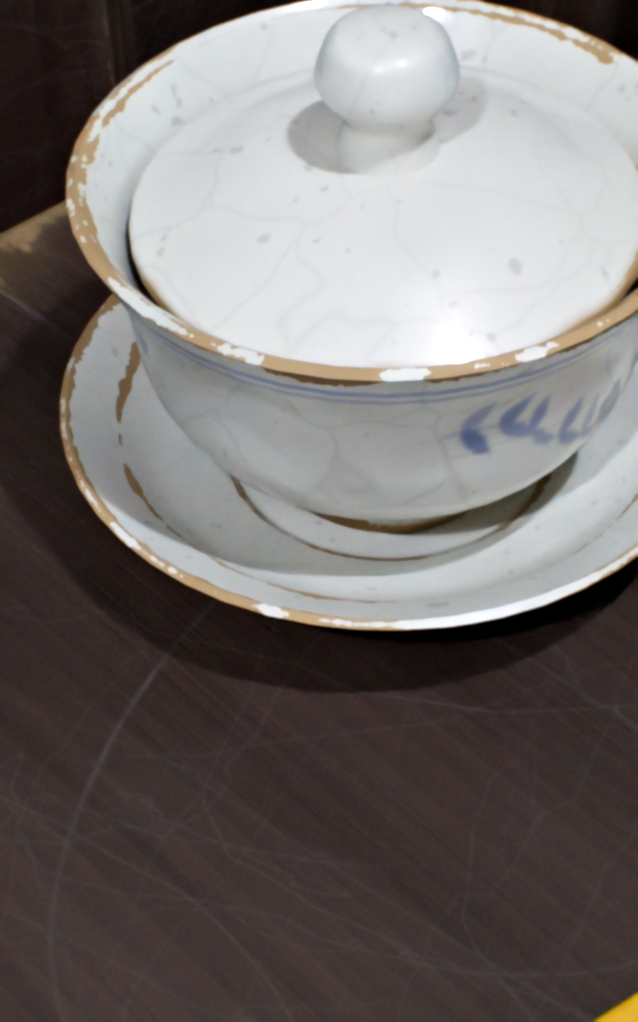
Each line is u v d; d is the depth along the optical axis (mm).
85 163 373
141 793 365
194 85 395
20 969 343
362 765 367
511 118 374
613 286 358
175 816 362
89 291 450
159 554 373
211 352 342
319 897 350
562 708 374
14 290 451
